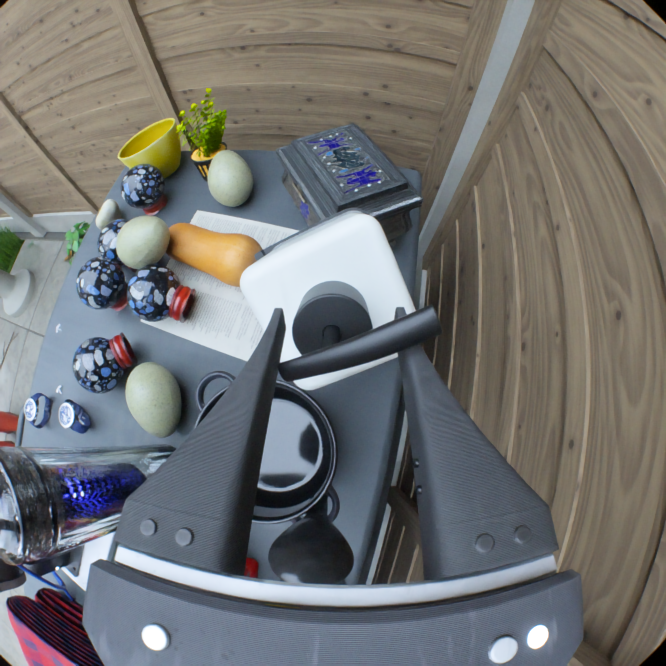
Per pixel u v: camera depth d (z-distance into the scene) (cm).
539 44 19.4
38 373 32.0
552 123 21.9
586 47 12.5
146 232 27.0
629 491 10.0
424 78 36.7
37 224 102.3
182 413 30.7
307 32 31.9
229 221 37.4
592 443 14.8
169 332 33.3
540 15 15.8
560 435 18.7
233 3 26.8
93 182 74.1
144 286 28.0
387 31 29.9
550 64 19.4
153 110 48.6
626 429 11.9
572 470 15.5
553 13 14.5
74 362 26.0
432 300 70.1
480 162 42.0
